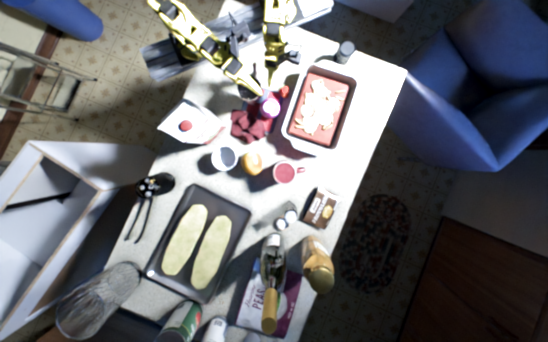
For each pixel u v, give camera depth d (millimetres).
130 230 693
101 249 1225
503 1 934
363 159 700
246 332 679
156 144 1621
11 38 1431
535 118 906
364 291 1562
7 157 1621
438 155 1113
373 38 1650
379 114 706
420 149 1211
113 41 1656
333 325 1561
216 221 658
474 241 1234
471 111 1103
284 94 680
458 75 1128
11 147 1624
